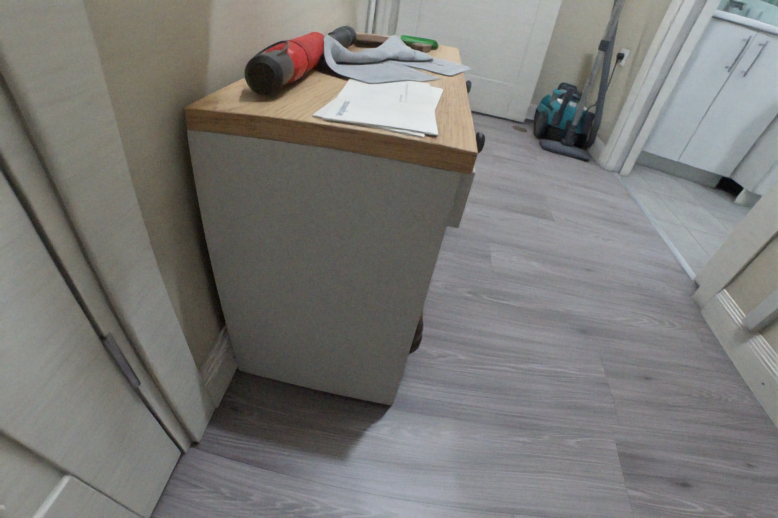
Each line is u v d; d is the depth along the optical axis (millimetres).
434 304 852
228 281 495
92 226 263
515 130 1992
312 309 504
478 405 663
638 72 1511
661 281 1060
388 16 1875
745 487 565
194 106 341
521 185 1420
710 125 1705
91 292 288
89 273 282
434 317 821
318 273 458
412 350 636
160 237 382
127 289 323
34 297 233
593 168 1745
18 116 194
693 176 1951
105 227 278
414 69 595
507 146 1752
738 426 668
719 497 547
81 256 270
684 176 1964
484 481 551
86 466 306
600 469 578
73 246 259
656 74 1420
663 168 1963
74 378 283
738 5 1512
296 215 406
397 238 406
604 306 926
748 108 1611
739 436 649
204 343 538
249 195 397
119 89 269
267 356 601
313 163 362
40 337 243
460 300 873
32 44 181
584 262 1072
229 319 552
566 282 983
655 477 570
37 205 219
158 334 389
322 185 377
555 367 751
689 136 1767
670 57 1378
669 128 1766
